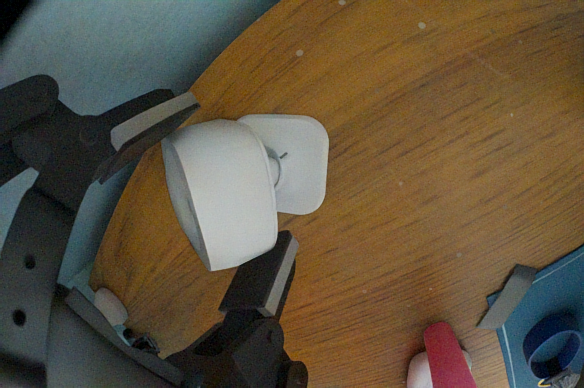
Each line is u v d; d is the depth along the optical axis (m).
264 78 0.097
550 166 0.085
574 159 0.078
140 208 0.152
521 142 0.085
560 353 0.138
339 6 0.074
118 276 0.210
